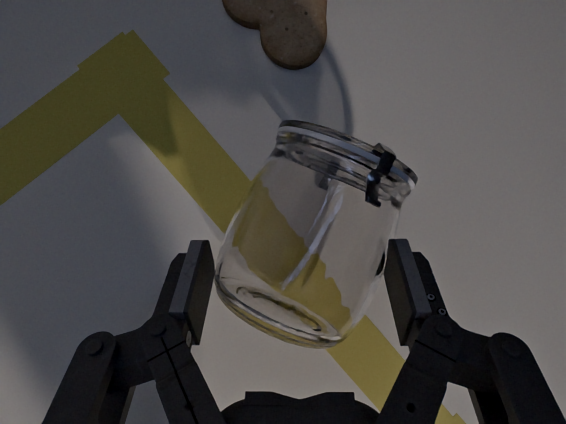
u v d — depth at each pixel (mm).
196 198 204
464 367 112
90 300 197
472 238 225
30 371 192
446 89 225
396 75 221
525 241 230
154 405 200
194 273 135
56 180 195
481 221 226
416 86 222
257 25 205
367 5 219
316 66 215
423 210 222
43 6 196
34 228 194
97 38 199
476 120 227
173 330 116
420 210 221
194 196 204
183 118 204
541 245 231
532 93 232
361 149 138
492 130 228
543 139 233
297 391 210
